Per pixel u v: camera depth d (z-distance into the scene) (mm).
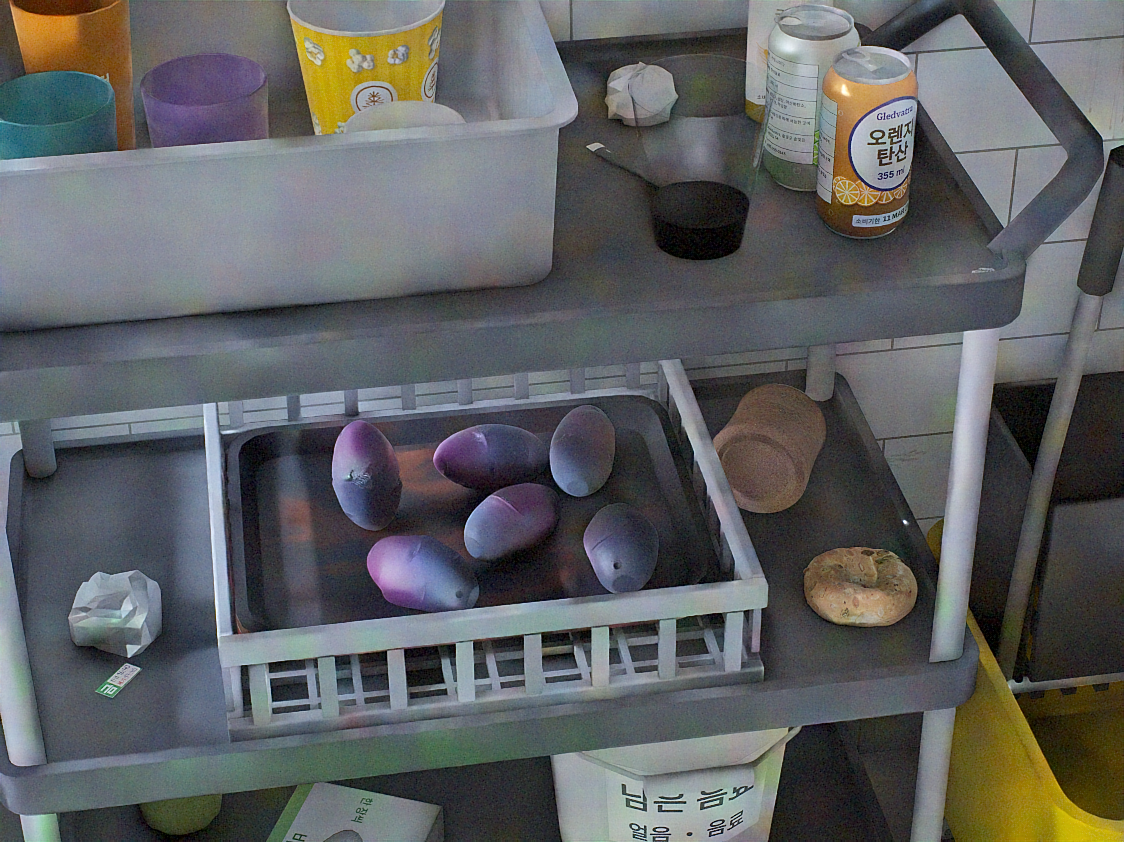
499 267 1541
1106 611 1996
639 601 1660
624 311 1506
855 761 2143
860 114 1549
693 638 1768
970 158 2026
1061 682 2033
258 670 1637
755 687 1712
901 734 2399
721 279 1564
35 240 1471
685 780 1861
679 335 1520
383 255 1520
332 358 1486
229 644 1621
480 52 1782
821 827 2087
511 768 2156
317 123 1687
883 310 1536
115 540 1890
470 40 1777
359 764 1682
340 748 1671
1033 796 1899
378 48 1621
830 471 1965
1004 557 2023
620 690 1704
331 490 1884
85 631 1755
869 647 1768
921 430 2184
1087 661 2025
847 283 1558
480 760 1699
